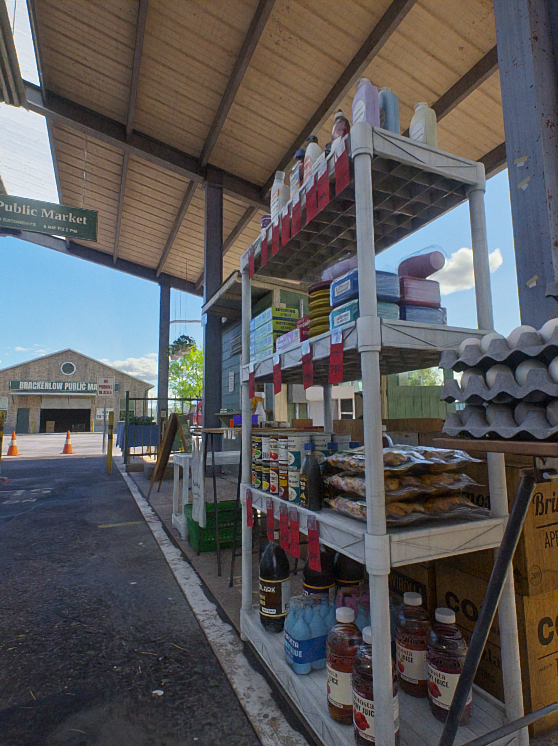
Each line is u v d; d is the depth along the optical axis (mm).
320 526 993
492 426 600
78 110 5900
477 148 5411
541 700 1014
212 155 6398
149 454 6876
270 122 5569
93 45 4906
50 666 1314
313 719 987
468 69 4397
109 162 7018
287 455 1245
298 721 1067
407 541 832
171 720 1068
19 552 2504
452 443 637
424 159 982
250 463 1540
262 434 1399
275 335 1358
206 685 1209
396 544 820
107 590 1912
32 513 3615
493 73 4397
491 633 1102
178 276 11388
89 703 1137
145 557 2379
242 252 9340
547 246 1479
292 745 981
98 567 2222
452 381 658
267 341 1396
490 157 5381
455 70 4456
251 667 1296
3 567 2242
